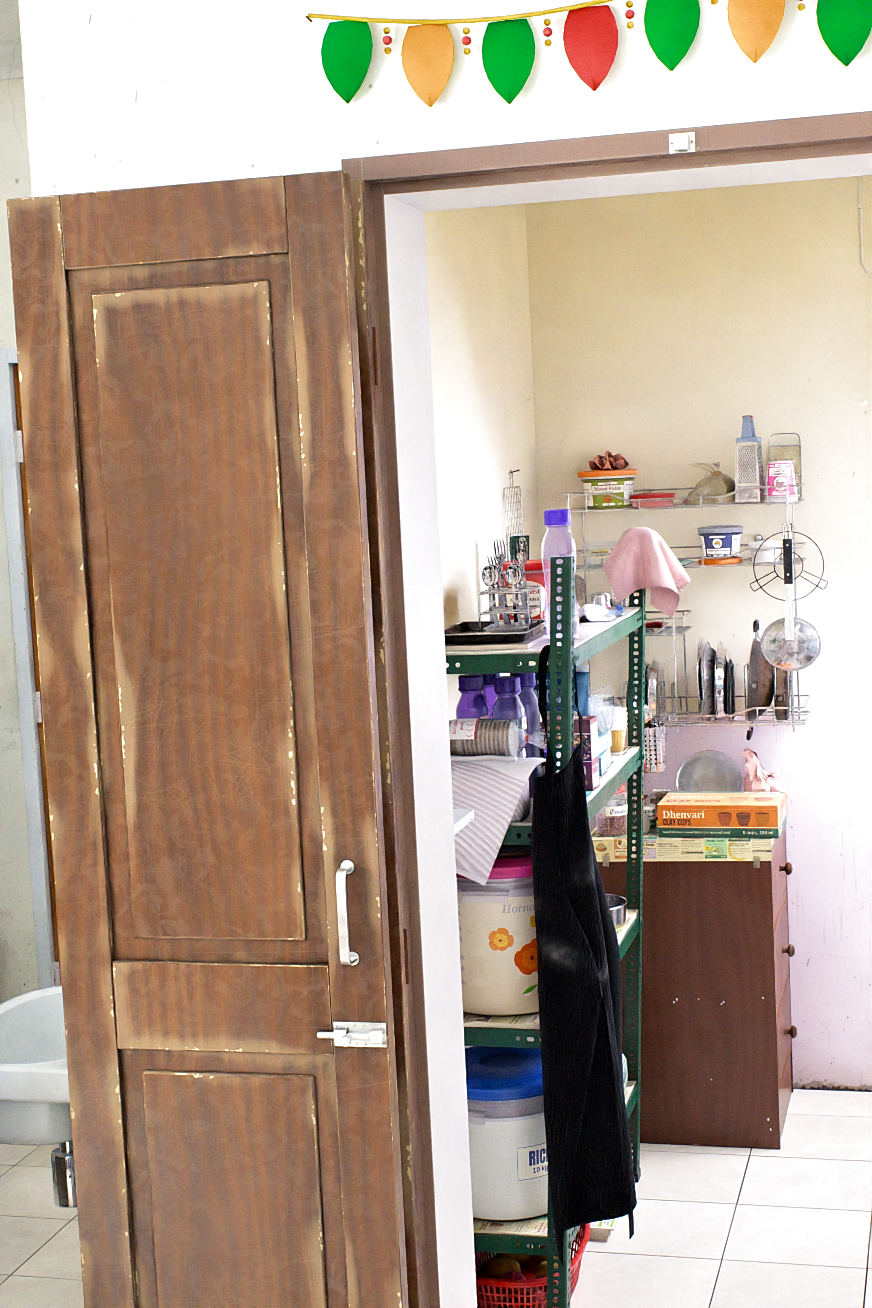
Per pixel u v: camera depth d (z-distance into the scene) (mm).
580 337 4967
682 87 2355
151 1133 2546
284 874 2460
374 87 2453
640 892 4381
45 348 2451
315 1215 2503
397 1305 2484
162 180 2539
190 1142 2534
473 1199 3694
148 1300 2581
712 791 4760
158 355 2421
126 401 2438
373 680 2417
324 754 2423
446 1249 2682
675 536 4963
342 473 2376
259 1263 2530
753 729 4968
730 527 4749
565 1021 3468
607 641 3868
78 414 2461
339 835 2430
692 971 4625
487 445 4499
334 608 2398
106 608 2482
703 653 4913
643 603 4305
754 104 2335
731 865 4571
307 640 2422
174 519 2441
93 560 2479
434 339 4048
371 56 2433
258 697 2441
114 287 2430
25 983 5593
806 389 4837
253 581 2425
